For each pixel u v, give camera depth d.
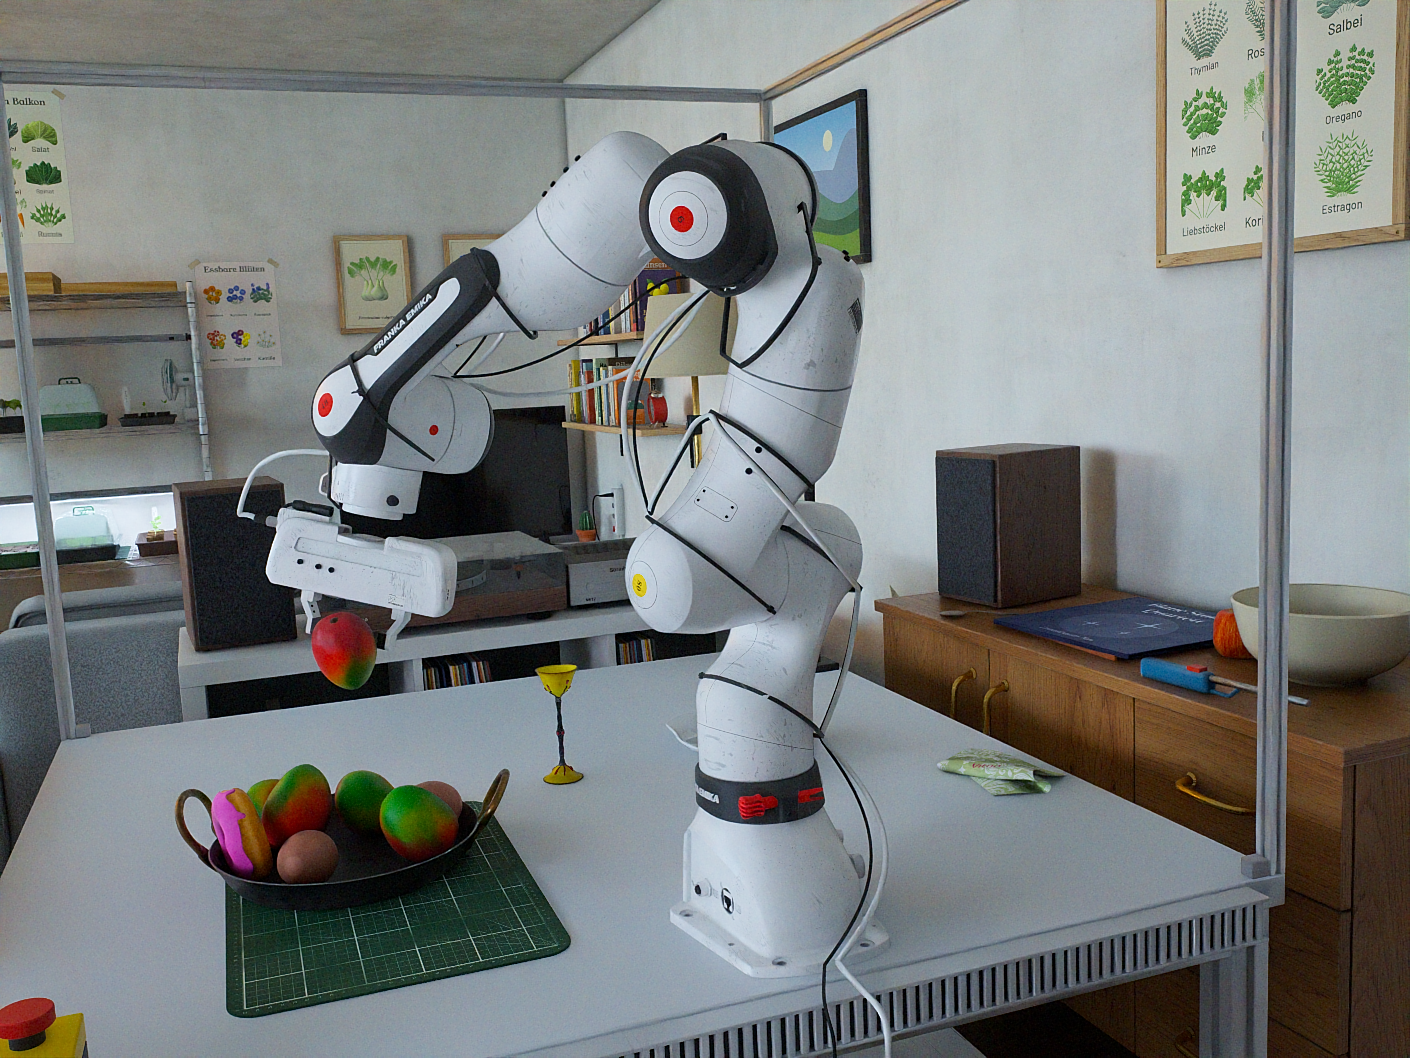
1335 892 1.492
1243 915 1.211
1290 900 1.557
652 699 2.018
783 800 1.161
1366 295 1.882
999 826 1.418
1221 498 2.186
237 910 1.282
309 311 5.268
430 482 5.277
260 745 1.865
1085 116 2.421
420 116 5.349
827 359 1.075
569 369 5.166
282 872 1.292
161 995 1.117
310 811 1.355
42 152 4.854
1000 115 2.667
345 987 1.110
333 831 1.486
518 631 2.310
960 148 2.812
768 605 1.159
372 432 1.193
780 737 1.175
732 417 1.113
